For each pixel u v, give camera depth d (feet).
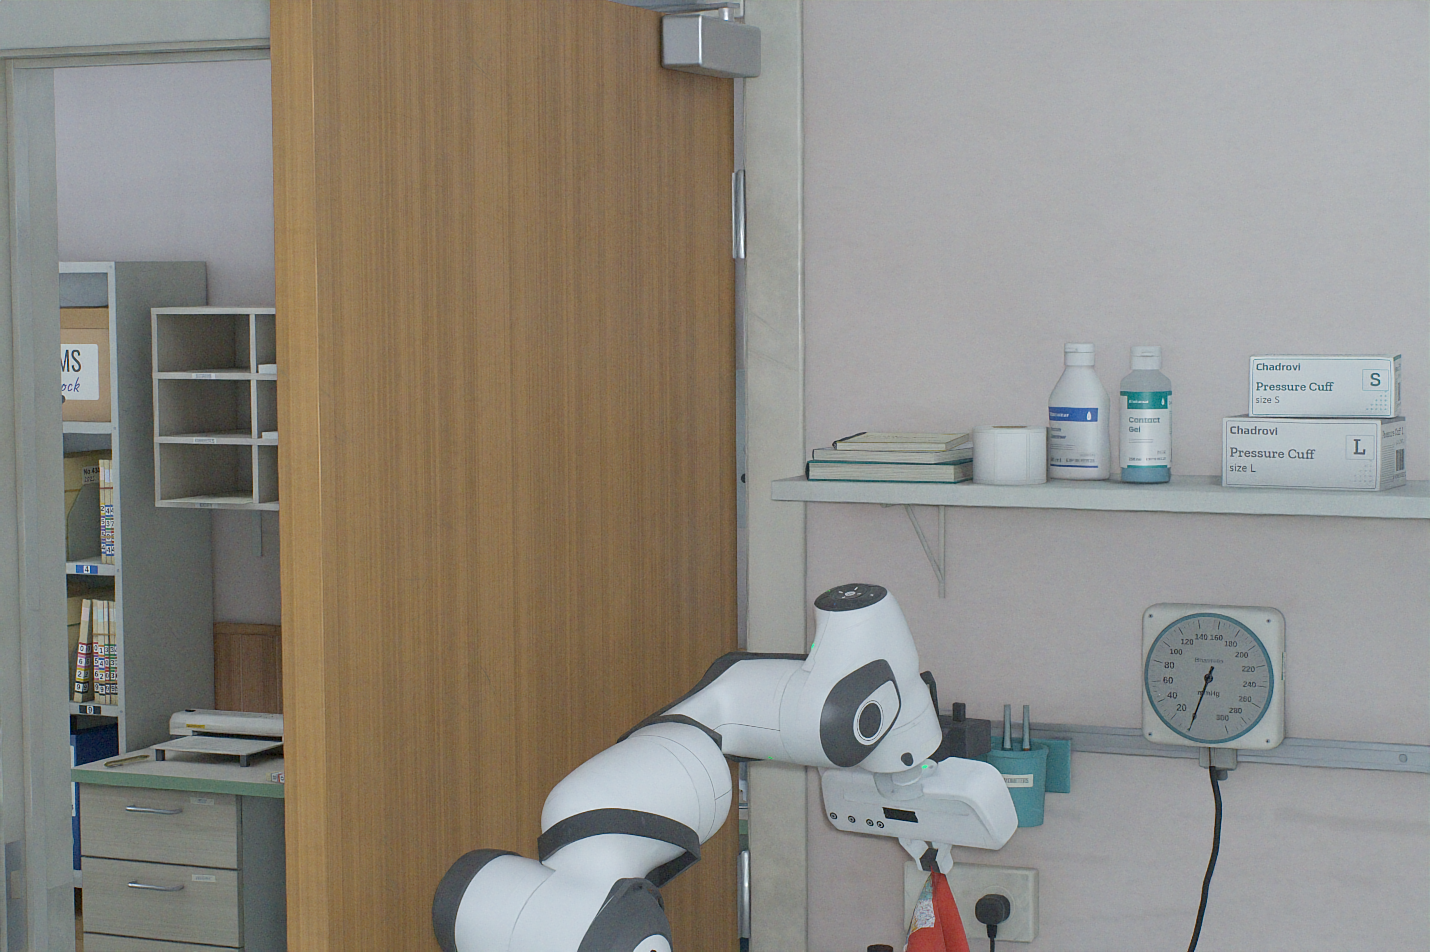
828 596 9.122
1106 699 11.128
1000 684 11.294
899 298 11.347
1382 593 10.680
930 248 11.281
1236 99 10.764
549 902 8.001
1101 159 10.985
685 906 11.153
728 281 11.496
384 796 8.656
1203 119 10.819
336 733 8.353
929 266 11.288
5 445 13.193
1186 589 10.973
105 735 22.681
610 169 10.284
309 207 8.181
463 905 8.126
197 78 22.791
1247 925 10.971
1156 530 11.003
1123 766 11.120
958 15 11.169
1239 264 10.804
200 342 22.357
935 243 11.272
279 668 22.843
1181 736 10.709
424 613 8.897
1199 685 10.667
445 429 9.017
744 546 21.213
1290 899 10.899
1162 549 10.999
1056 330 11.103
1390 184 10.563
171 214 22.976
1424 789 10.670
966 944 9.576
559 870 8.094
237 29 12.399
